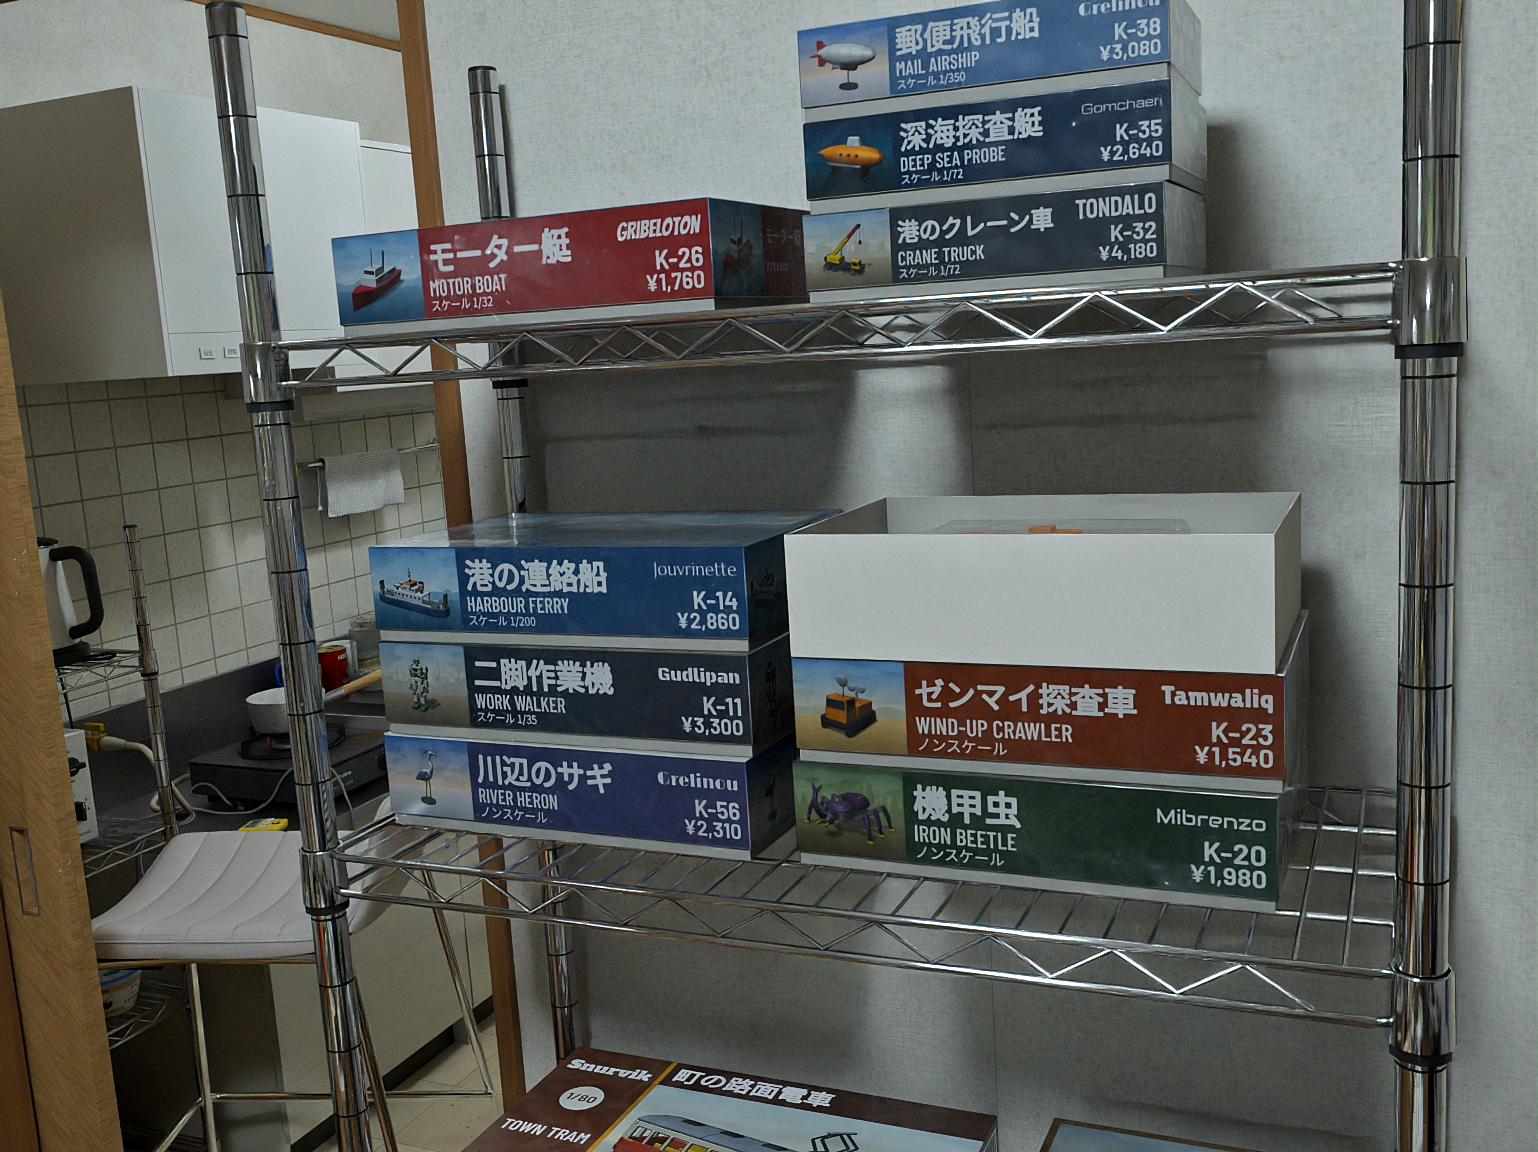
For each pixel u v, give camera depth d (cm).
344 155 300.5
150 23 312.4
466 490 132.8
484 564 101.8
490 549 101.4
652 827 99.1
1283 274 71.1
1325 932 108.6
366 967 299.0
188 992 274.5
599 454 127.1
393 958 306.8
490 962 140.6
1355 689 104.8
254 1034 278.1
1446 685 71.6
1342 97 98.6
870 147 87.3
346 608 371.4
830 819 93.8
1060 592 84.9
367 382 94.8
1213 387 105.2
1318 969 76.2
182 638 322.2
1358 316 98.3
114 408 304.8
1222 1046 113.3
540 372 89.3
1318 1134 111.4
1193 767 83.7
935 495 115.2
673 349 122.4
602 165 122.2
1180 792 83.8
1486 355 97.7
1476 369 98.1
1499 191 95.8
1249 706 81.9
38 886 186.1
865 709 91.5
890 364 114.9
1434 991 73.7
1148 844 85.1
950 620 88.0
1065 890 88.0
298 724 102.1
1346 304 100.7
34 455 287.3
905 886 122.1
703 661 95.7
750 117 116.1
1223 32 100.9
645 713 98.2
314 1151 293.2
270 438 98.9
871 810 92.4
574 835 102.2
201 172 265.3
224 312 270.8
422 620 104.7
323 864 103.5
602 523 110.9
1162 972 114.3
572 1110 121.3
